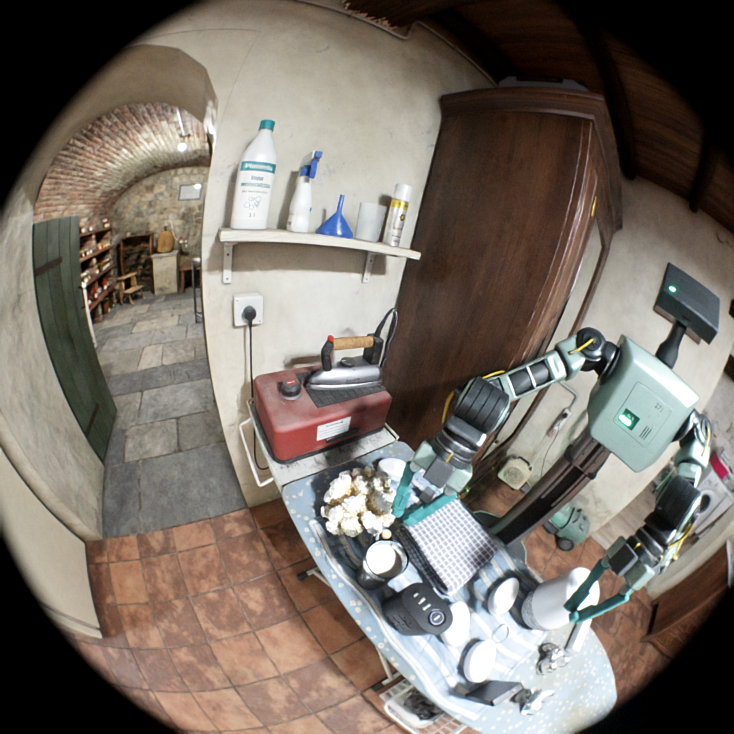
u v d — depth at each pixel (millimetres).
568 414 1389
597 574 184
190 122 1068
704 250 402
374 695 433
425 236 814
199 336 2505
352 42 281
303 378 653
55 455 400
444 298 807
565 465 716
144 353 1955
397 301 1016
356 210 692
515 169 492
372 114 502
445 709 128
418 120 578
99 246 1768
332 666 549
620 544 177
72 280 608
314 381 611
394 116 536
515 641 244
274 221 572
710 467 874
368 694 436
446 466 307
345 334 949
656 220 646
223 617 604
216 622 566
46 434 364
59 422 497
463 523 436
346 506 413
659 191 535
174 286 3450
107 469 890
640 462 376
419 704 338
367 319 975
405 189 614
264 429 593
